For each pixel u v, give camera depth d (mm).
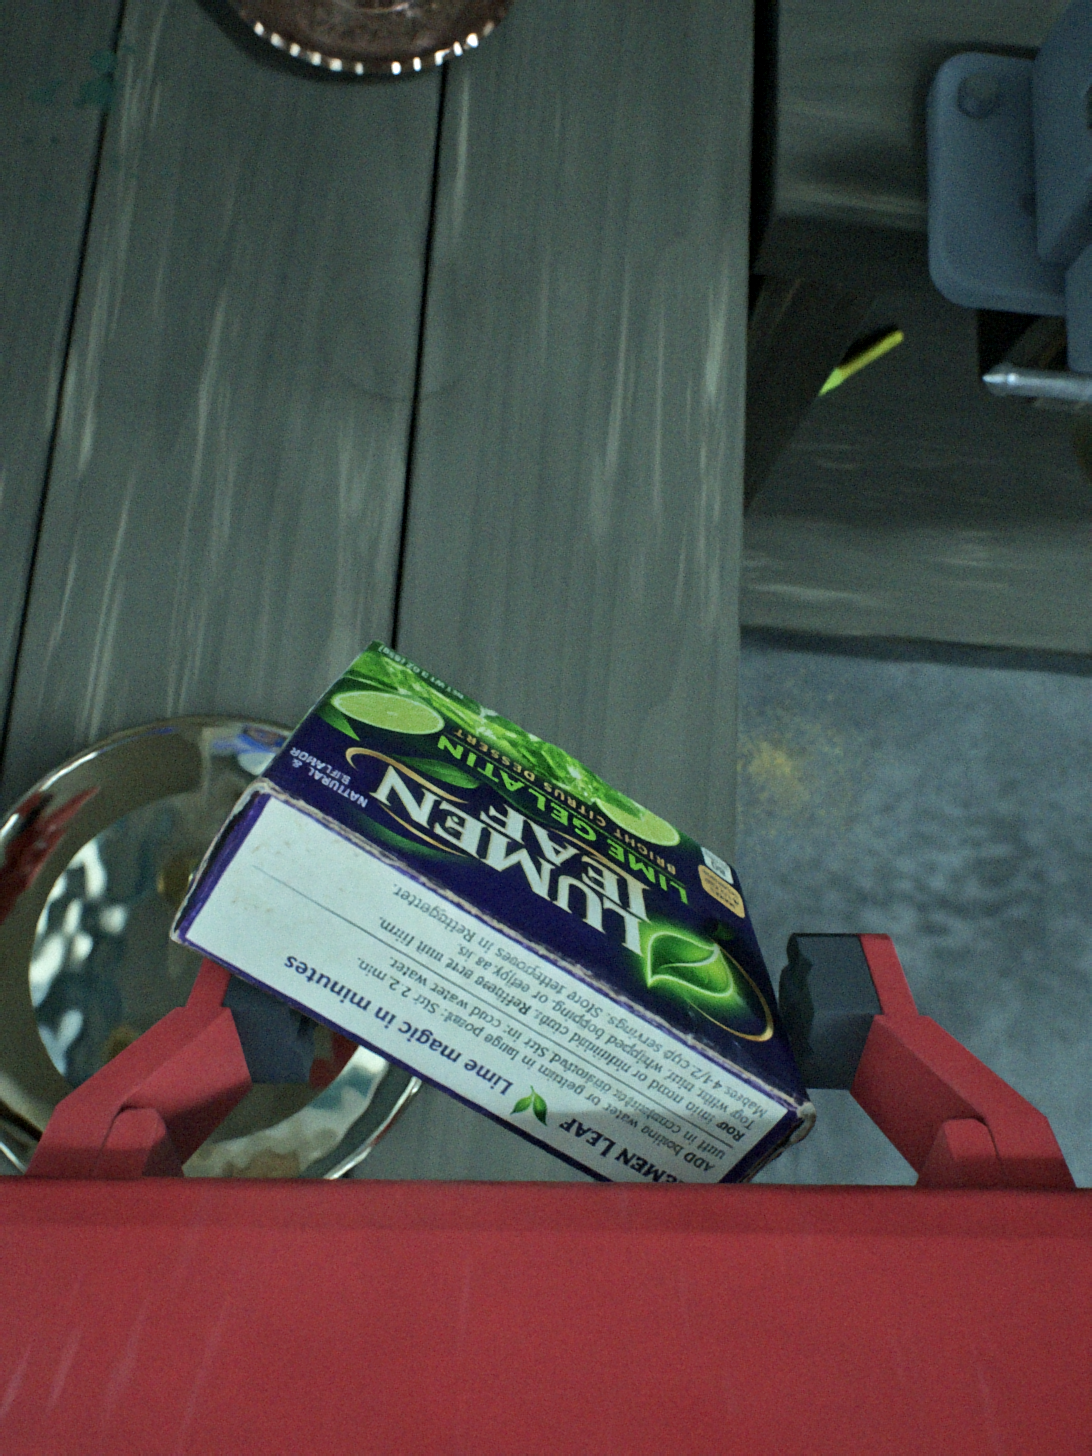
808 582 1112
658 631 429
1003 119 475
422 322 465
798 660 1329
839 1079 148
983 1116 124
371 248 449
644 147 471
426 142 461
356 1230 104
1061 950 1290
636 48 481
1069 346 431
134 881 388
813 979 143
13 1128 360
